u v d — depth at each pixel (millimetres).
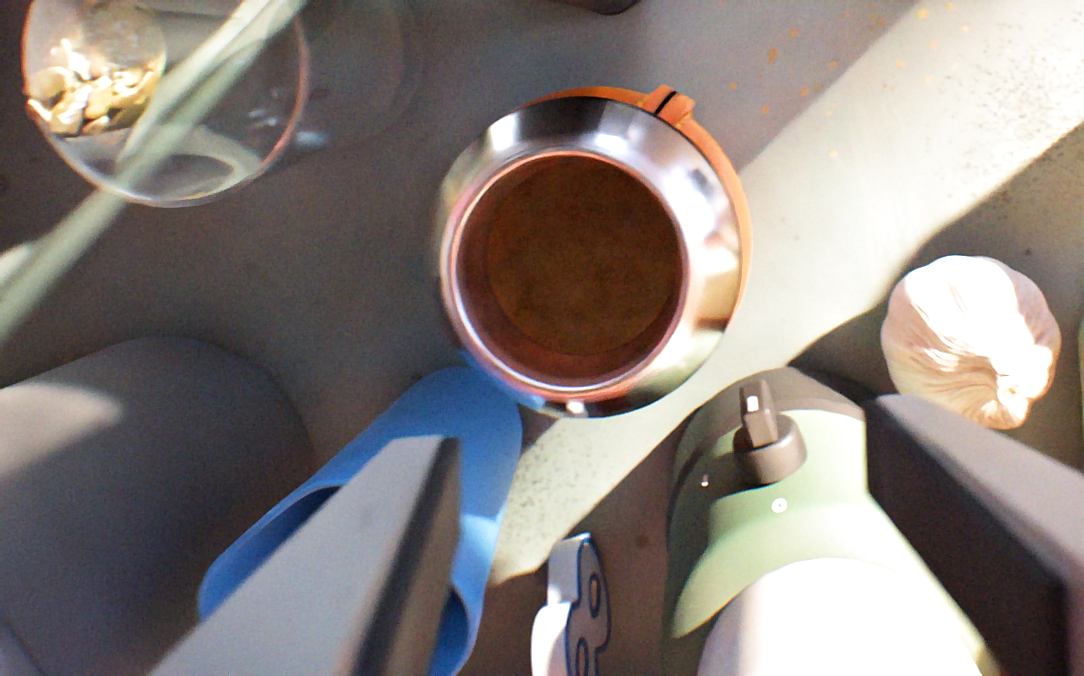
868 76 283
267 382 294
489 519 227
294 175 293
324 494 247
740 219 203
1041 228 284
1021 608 53
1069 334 286
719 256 187
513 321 228
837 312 288
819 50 283
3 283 300
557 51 287
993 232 285
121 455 225
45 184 297
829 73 283
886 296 287
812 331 289
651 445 294
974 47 281
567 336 236
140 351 279
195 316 298
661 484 295
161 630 206
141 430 237
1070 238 284
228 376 282
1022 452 67
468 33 288
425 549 56
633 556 297
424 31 288
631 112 194
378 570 51
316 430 299
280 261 295
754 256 288
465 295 188
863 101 284
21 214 298
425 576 56
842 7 282
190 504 231
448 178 197
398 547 56
